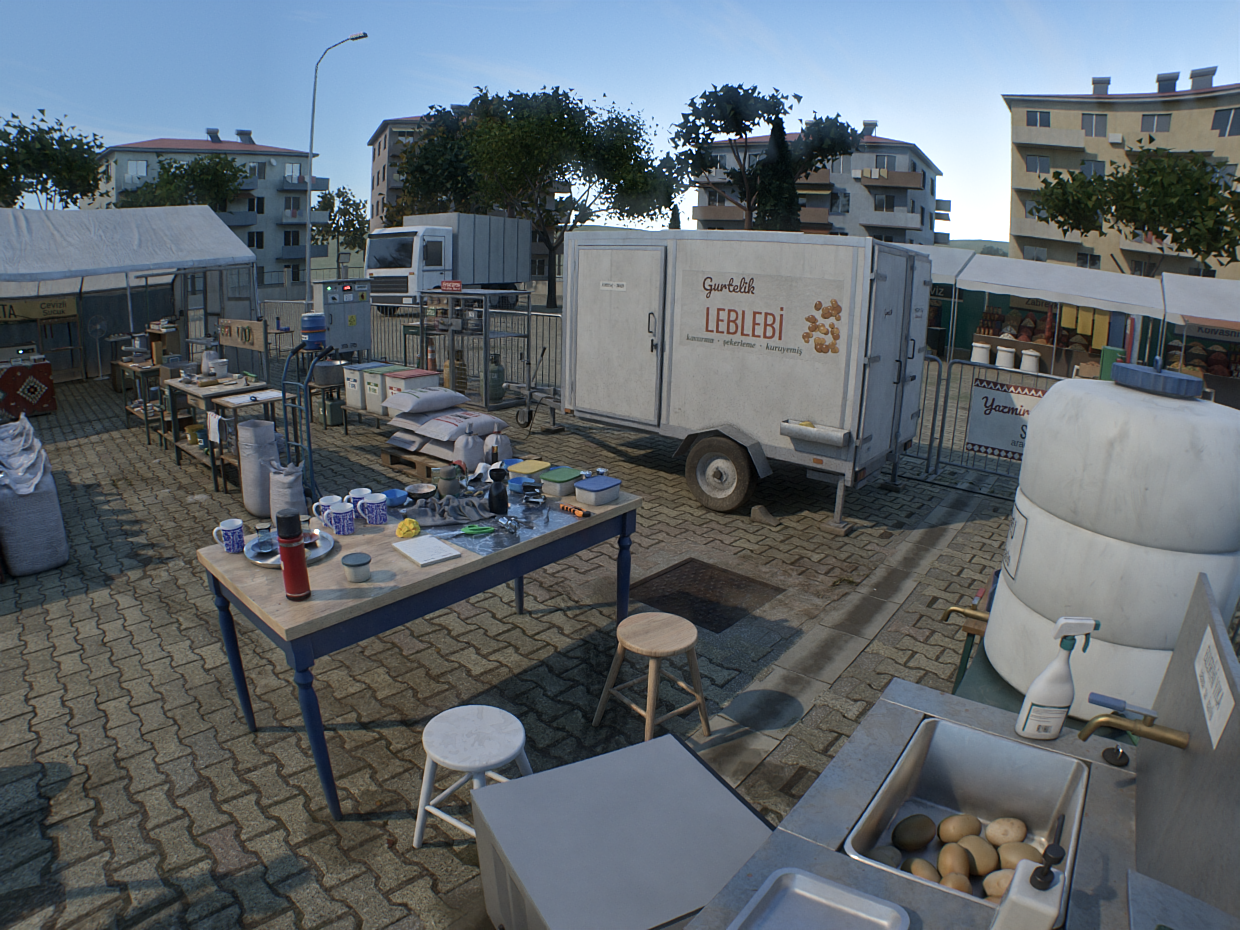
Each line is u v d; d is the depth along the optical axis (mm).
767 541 4595
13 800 1802
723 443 4961
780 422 4703
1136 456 1269
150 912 1500
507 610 3566
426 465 5591
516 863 1347
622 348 5529
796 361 4664
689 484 5212
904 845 1181
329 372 7178
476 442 5363
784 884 895
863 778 1143
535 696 2835
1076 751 1141
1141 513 1275
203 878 1643
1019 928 693
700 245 4935
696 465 5149
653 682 2405
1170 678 1018
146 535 4151
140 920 1473
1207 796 667
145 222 9028
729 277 4846
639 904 1247
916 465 6559
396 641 3192
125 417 7696
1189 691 867
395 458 5966
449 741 1841
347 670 2912
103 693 2429
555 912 1217
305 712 1868
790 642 3329
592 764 1698
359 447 6568
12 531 3243
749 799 2242
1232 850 578
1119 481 1306
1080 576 1405
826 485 5847
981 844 1112
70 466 5564
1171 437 1233
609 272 5458
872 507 5307
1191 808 704
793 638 3367
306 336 7373
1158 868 750
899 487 5686
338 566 2159
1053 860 684
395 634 3254
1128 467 1286
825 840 997
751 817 1508
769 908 860
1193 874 645
